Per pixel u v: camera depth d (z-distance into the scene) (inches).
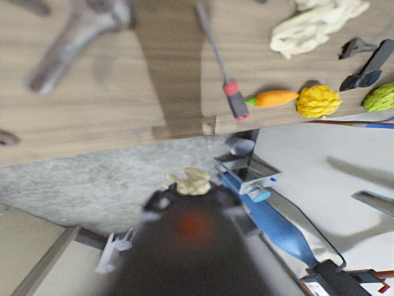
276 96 8.08
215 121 9.44
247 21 6.25
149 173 51.57
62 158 36.78
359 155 23.26
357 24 8.17
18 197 40.09
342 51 9.05
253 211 40.66
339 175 27.09
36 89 5.37
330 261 26.83
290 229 32.38
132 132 7.96
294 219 42.90
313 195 33.98
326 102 8.90
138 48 5.63
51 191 42.48
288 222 34.68
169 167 53.04
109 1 4.32
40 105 5.79
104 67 5.67
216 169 60.55
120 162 43.89
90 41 4.90
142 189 56.40
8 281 35.82
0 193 37.49
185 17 5.48
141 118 7.59
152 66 6.19
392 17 8.65
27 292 35.93
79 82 5.72
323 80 10.26
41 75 5.01
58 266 45.50
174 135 9.08
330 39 8.23
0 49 4.51
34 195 41.42
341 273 24.85
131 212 64.89
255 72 8.03
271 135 41.99
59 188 42.73
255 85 8.61
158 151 46.06
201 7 5.09
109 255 60.39
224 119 9.59
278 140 39.84
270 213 37.62
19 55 4.72
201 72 7.04
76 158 38.09
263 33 6.80
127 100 6.76
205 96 7.98
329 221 31.90
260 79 8.44
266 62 7.85
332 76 10.30
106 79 5.95
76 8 4.20
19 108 5.63
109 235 72.35
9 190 37.77
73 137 7.07
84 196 48.37
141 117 7.55
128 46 5.49
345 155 25.18
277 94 8.05
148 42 5.61
